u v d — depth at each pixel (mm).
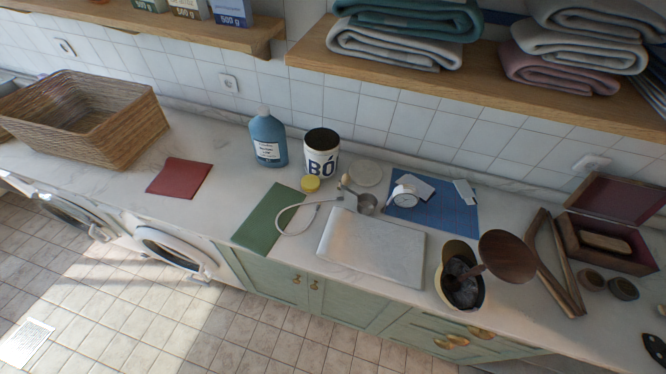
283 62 984
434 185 1101
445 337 1043
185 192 1000
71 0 868
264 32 773
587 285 833
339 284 960
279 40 923
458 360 1278
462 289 811
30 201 1956
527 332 751
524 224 998
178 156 1128
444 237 941
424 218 989
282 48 942
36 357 1347
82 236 1799
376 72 566
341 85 984
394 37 552
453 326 913
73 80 1178
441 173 1139
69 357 1357
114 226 1370
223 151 1164
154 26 760
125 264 1692
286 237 906
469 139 994
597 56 500
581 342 741
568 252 901
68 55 1312
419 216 994
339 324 1536
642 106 540
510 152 983
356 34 577
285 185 1057
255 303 1585
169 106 1348
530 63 542
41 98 1091
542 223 991
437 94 559
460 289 813
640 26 445
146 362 1364
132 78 1300
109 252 1737
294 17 848
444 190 1086
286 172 1103
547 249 932
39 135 962
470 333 916
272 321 1526
